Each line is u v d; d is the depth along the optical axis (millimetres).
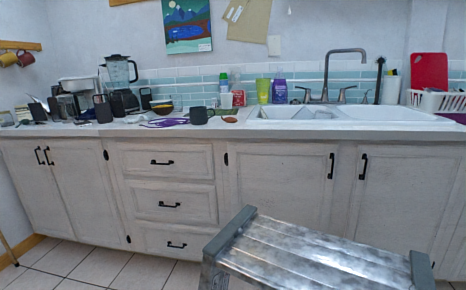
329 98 1377
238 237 516
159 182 1087
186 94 1537
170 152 1021
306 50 1320
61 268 1288
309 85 1374
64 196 1248
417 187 865
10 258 1301
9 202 1326
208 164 995
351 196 929
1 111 1204
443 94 976
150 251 1256
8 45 1279
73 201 1257
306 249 468
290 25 1291
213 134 919
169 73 1509
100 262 1343
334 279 391
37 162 1214
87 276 1237
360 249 456
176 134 949
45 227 1402
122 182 1149
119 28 1478
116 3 1406
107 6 1442
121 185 1157
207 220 1100
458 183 820
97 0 1439
